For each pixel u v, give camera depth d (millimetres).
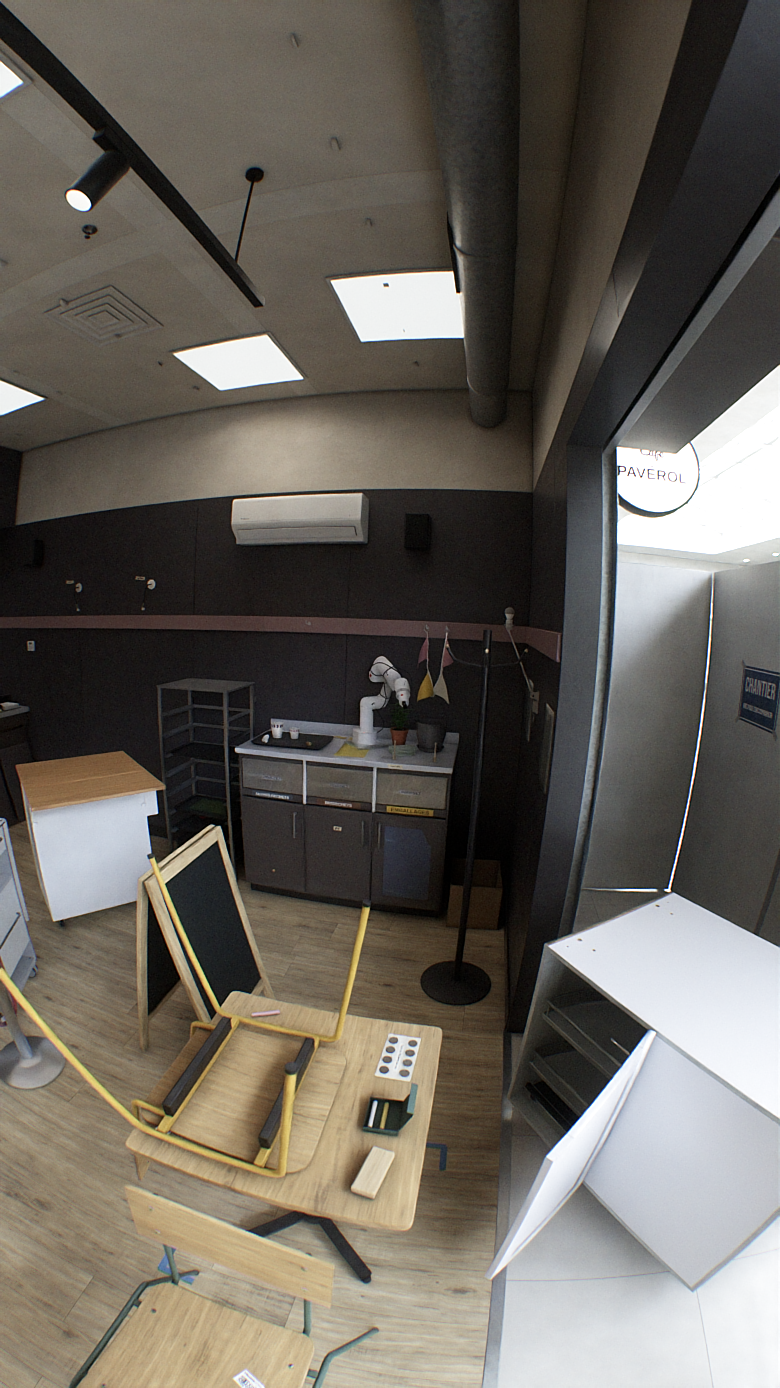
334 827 2883
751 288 615
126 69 549
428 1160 1264
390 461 3084
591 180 795
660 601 2902
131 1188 547
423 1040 1115
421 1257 876
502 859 3294
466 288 1503
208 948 1701
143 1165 816
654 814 3073
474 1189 1132
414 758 2876
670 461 1905
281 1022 1153
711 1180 672
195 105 743
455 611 3142
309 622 3277
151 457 3369
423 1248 909
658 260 577
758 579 2224
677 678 2941
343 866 2909
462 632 3133
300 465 3187
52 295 1555
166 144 877
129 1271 682
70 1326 436
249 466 3248
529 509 2977
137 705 3643
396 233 1446
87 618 3619
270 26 507
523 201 1201
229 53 576
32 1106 1184
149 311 1875
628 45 341
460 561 3095
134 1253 750
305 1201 629
